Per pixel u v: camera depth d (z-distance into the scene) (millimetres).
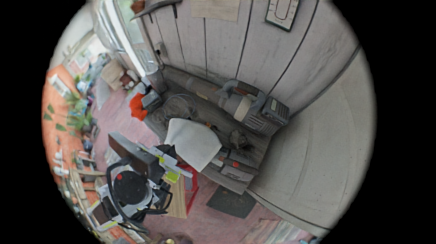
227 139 433
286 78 274
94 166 795
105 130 1248
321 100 175
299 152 207
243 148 411
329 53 76
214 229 634
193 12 235
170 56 585
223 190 922
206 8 203
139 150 114
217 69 471
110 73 1328
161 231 540
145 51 894
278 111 277
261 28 189
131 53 994
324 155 99
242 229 598
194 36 355
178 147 323
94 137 1105
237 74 425
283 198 144
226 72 454
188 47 436
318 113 178
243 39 262
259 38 224
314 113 201
